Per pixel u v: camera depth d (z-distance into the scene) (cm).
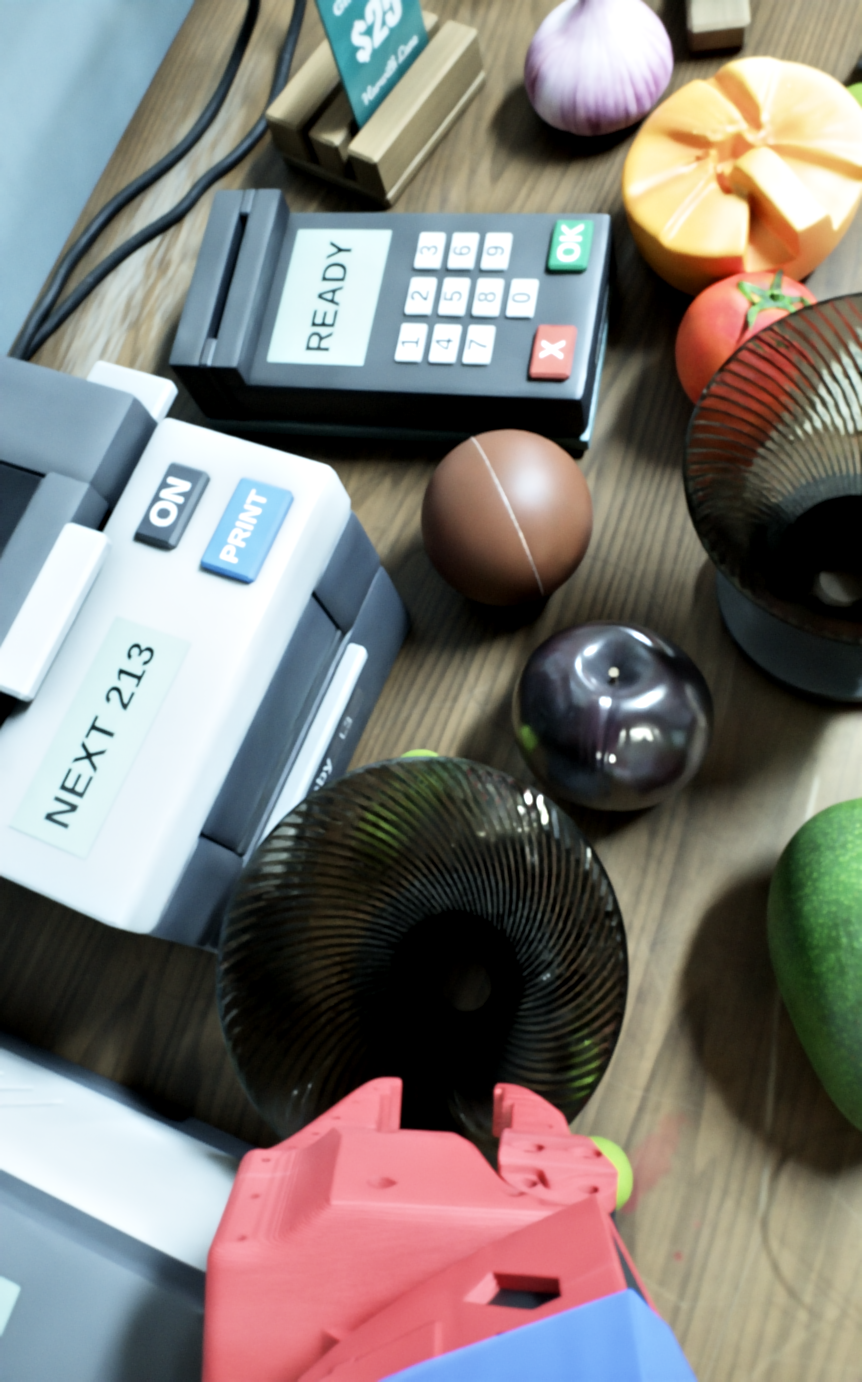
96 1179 27.4
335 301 45.2
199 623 32.4
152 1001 42.0
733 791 40.1
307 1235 17.2
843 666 39.4
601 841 40.5
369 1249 17.2
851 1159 35.8
